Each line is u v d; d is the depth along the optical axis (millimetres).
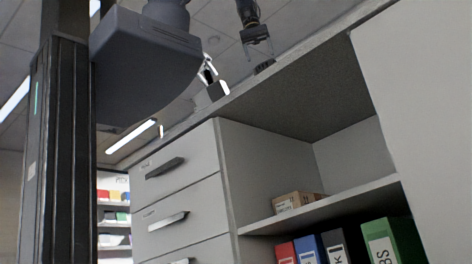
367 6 984
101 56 983
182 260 1255
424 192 819
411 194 837
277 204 1329
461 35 830
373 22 983
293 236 1382
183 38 1046
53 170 825
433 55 862
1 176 5077
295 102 1357
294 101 1348
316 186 1633
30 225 809
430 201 808
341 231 1091
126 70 1054
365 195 971
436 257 779
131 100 1197
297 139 1678
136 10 3339
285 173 1508
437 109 834
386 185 908
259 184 1365
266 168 1433
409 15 920
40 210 793
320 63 1153
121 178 4404
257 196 1330
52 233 772
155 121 5127
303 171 1608
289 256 1182
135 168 1623
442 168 804
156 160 1528
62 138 863
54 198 802
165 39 998
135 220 1547
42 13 1119
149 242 1454
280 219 1091
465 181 770
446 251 769
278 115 1429
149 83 1129
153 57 1022
